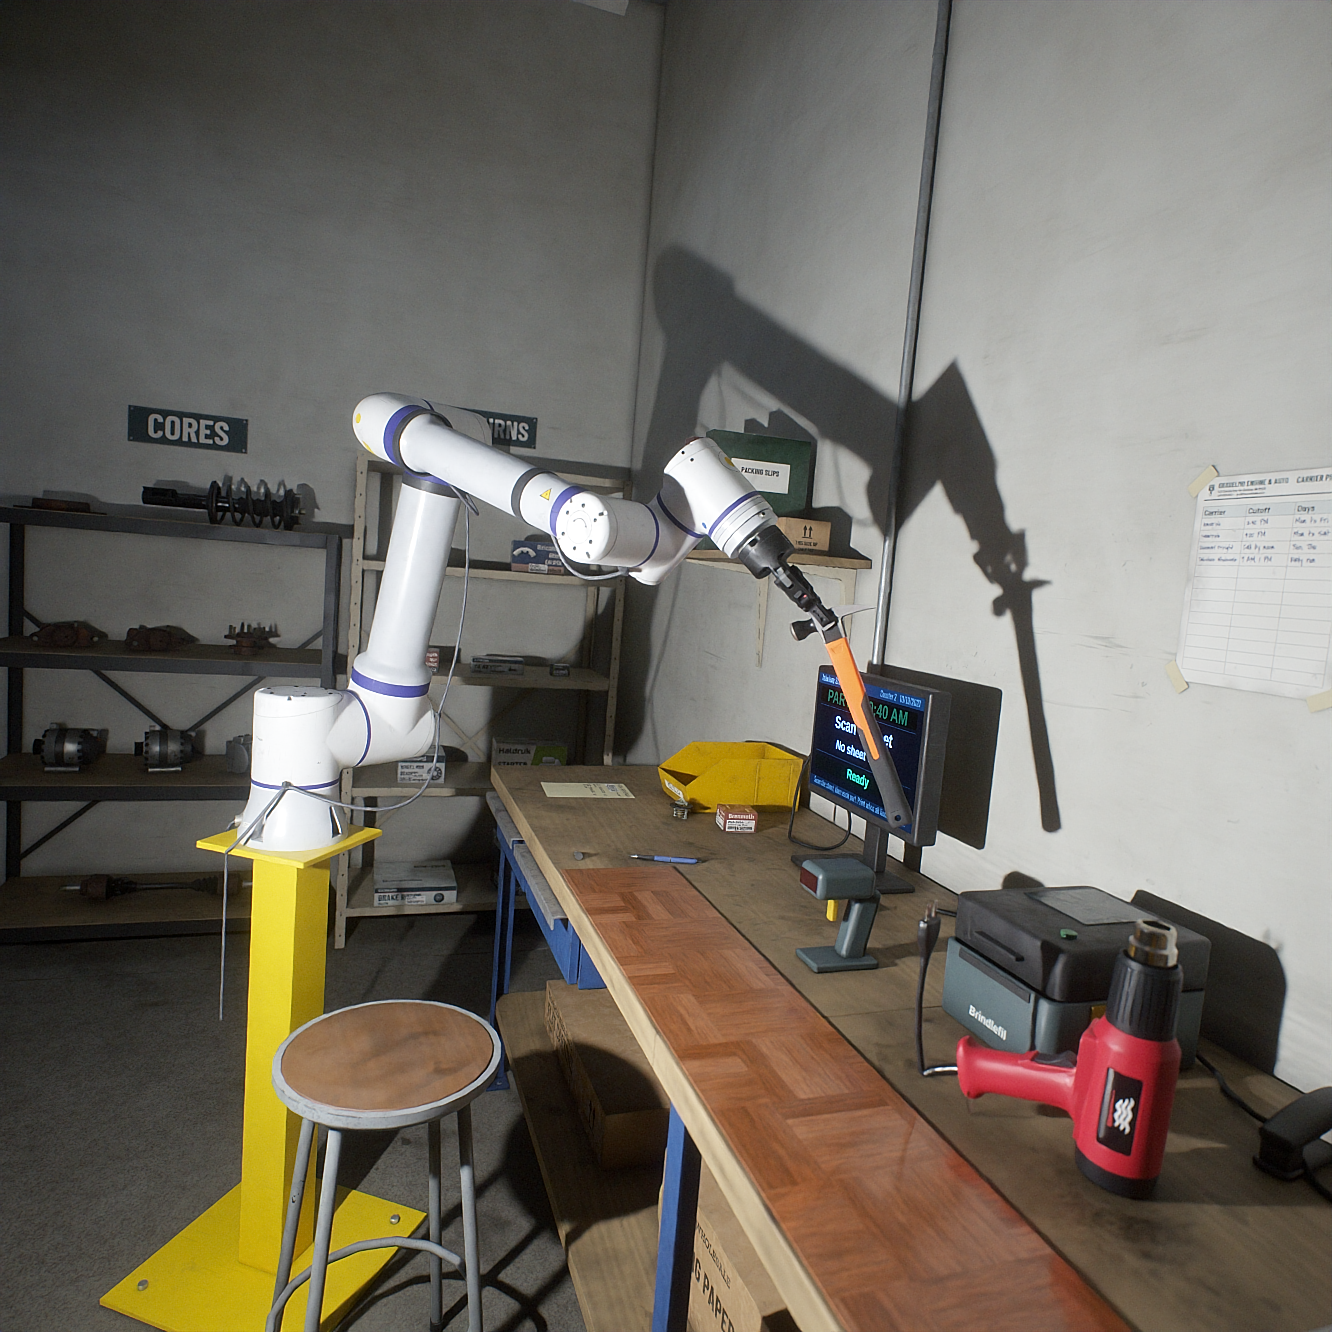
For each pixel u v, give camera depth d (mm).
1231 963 1161
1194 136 1271
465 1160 1395
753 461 2222
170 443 3330
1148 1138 829
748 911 1503
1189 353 1262
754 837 1944
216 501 3128
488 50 3527
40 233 3132
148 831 3459
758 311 2681
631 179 3762
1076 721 1429
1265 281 1159
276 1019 1727
